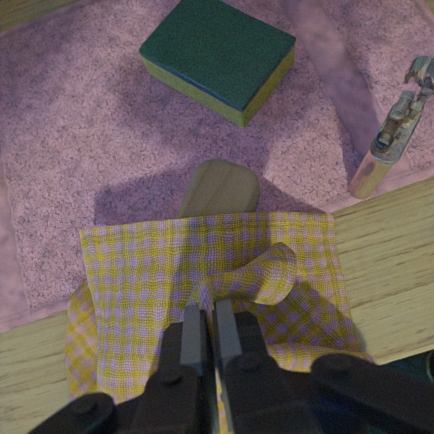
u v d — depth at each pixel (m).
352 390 0.073
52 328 0.222
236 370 0.086
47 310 0.221
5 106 0.263
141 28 0.268
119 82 0.257
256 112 0.239
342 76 0.240
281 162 0.228
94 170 0.242
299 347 0.156
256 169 0.229
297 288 0.200
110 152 0.244
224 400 0.096
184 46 0.230
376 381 0.075
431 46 0.239
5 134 0.257
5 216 0.241
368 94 0.235
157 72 0.243
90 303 0.213
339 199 0.218
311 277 0.203
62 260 0.228
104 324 0.195
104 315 0.196
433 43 0.239
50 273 0.227
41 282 0.226
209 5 0.236
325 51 0.247
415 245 0.211
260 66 0.220
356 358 0.083
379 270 0.210
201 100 0.238
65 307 0.220
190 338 0.105
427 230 0.213
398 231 0.215
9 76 0.270
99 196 0.236
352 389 0.074
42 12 0.290
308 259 0.206
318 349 0.165
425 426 0.062
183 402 0.078
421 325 0.200
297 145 0.230
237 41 0.226
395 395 0.070
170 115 0.246
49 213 0.238
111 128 0.248
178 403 0.077
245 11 0.262
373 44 0.244
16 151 0.253
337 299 0.204
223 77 0.221
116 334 0.188
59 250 0.230
